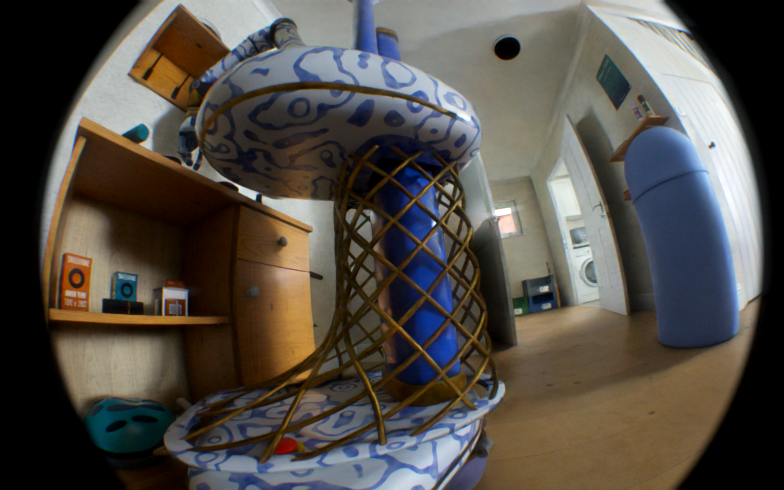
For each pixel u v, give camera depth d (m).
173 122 0.591
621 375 0.608
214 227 0.595
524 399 0.714
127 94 0.373
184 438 0.159
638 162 0.742
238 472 0.139
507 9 1.194
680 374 0.399
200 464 0.129
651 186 0.691
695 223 0.515
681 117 0.700
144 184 0.369
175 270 0.594
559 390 0.696
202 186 0.461
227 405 0.305
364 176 0.425
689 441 0.170
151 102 0.478
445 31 1.452
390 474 0.164
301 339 0.747
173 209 0.517
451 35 1.490
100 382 0.258
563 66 1.679
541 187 3.632
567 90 1.918
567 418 0.501
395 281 0.374
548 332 1.734
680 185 0.560
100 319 0.203
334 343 0.307
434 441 0.218
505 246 3.992
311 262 1.459
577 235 3.194
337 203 0.414
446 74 1.921
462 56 1.708
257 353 0.553
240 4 0.798
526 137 2.942
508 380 0.942
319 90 0.245
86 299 0.213
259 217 0.654
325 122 0.283
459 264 1.703
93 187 0.281
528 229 3.919
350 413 0.307
